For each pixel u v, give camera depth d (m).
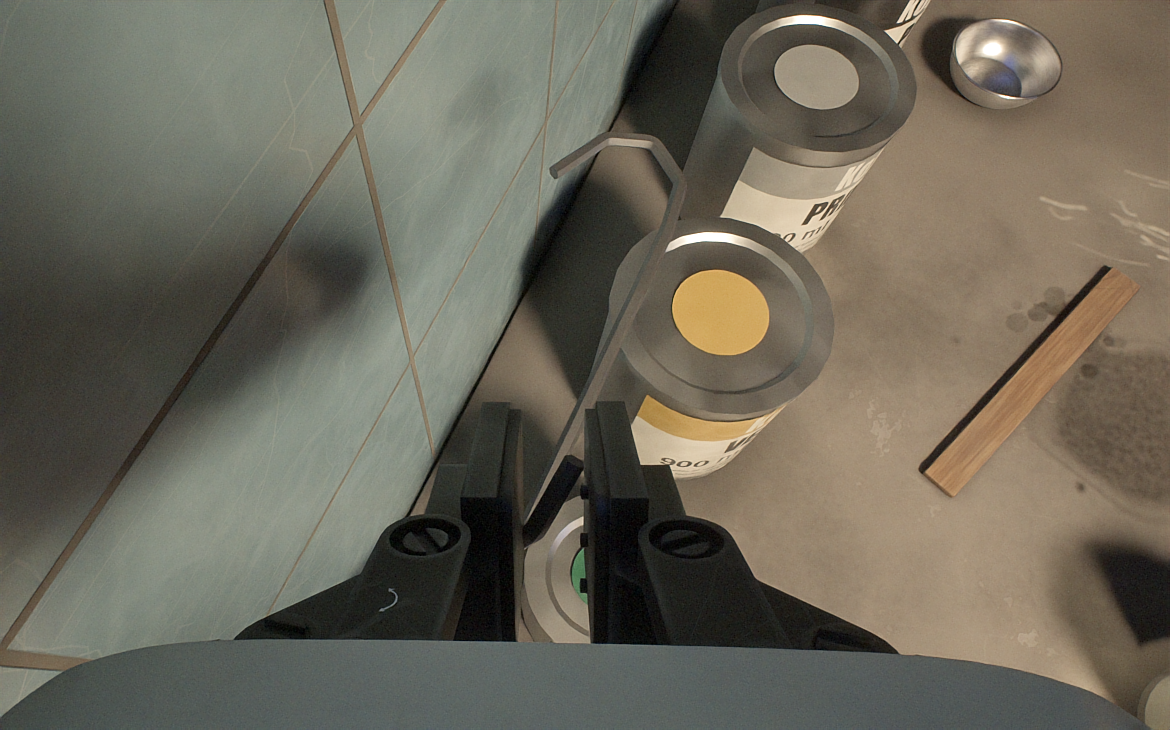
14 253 0.118
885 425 0.490
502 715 0.058
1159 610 0.446
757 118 0.427
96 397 0.150
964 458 0.476
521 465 0.138
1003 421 0.485
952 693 0.060
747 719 0.057
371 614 0.084
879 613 0.446
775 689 0.061
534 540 0.138
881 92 0.437
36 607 0.160
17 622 0.156
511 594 0.110
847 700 0.059
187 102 0.140
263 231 0.183
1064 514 0.468
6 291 0.120
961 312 0.520
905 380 0.502
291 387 0.235
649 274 0.196
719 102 0.450
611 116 0.574
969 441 0.480
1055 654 0.437
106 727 0.059
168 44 0.130
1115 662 0.435
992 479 0.476
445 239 0.318
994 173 0.564
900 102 0.431
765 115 0.429
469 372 0.474
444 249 0.322
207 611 0.245
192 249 0.160
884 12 0.496
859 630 0.084
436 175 0.277
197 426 0.191
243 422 0.214
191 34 0.134
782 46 0.451
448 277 0.345
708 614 0.082
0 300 0.119
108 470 0.164
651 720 0.057
